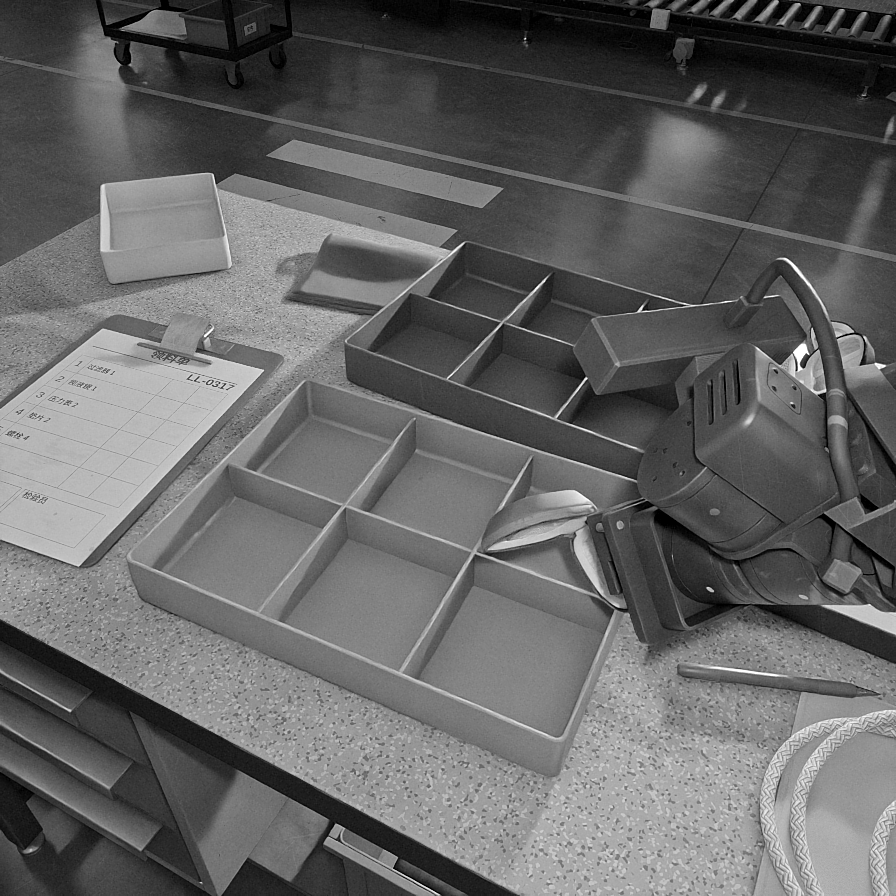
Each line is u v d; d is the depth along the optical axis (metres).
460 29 4.962
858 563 0.361
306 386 0.836
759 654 0.659
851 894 0.525
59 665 0.672
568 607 0.665
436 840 0.548
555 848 0.546
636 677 0.642
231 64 4.066
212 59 4.489
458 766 0.587
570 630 0.669
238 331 0.982
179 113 3.908
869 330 2.640
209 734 0.608
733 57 4.649
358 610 0.680
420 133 3.773
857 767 0.588
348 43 4.729
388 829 0.558
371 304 1.020
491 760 0.590
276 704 0.620
